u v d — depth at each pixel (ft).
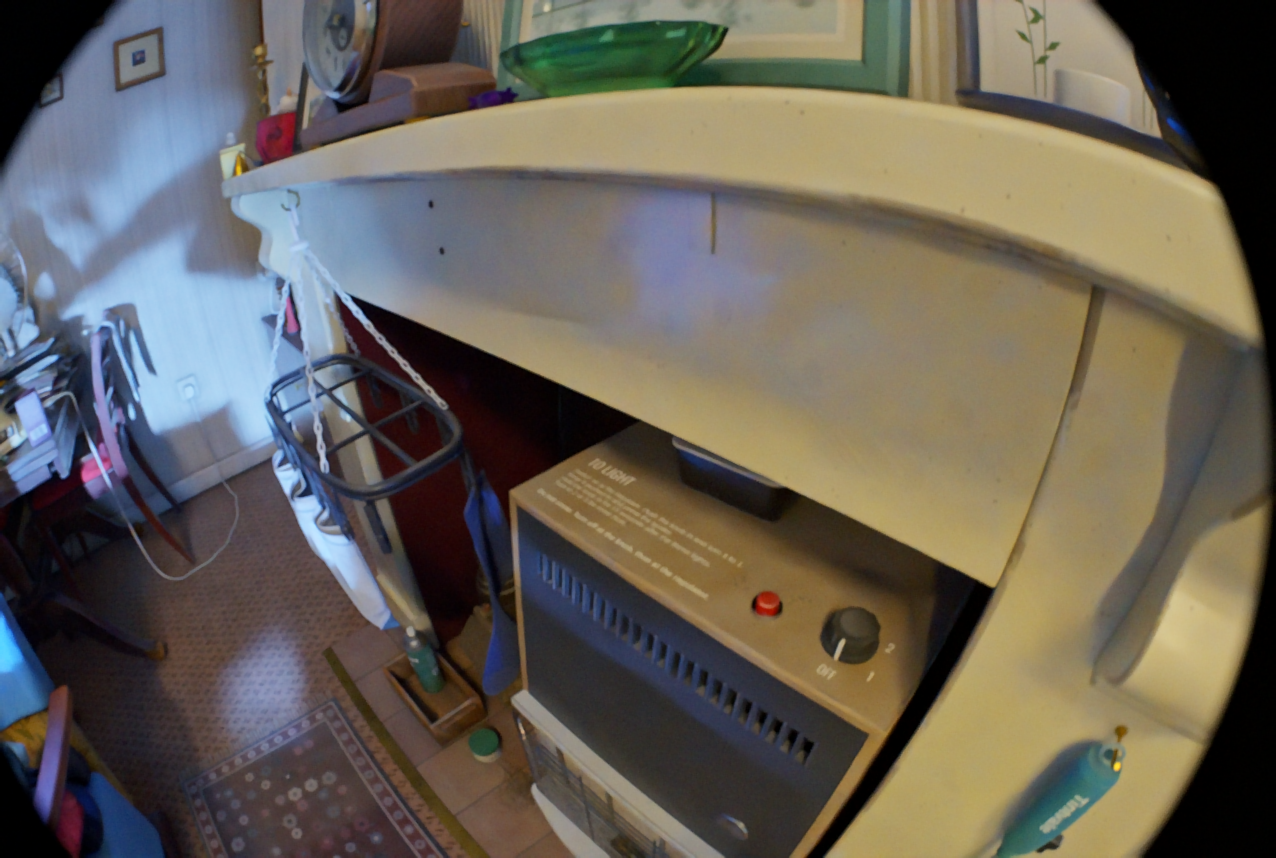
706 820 1.797
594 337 1.334
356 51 0.994
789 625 1.459
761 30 0.615
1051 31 0.412
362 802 3.317
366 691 4.154
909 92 0.688
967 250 0.657
